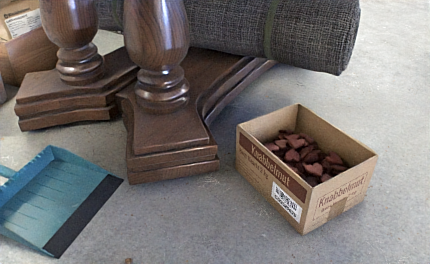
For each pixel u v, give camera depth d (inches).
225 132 39.22
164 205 30.74
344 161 31.00
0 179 33.56
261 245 27.18
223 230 28.45
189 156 31.43
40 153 33.90
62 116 39.41
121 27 48.02
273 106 43.35
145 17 28.61
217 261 26.12
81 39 36.50
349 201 29.10
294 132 36.04
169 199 31.31
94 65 39.05
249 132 32.55
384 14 72.27
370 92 45.79
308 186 25.08
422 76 49.41
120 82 41.22
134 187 32.57
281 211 29.39
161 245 27.36
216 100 40.24
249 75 45.66
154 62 30.77
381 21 68.60
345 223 28.64
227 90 42.20
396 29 64.99
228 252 26.74
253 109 42.89
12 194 31.46
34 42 48.93
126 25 29.85
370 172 28.37
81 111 39.71
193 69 41.92
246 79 45.03
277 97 45.06
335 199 27.48
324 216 28.04
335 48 34.98
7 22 46.92
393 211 29.44
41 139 38.78
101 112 39.88
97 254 26.69
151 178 31.80
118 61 44.25
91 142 38.19
